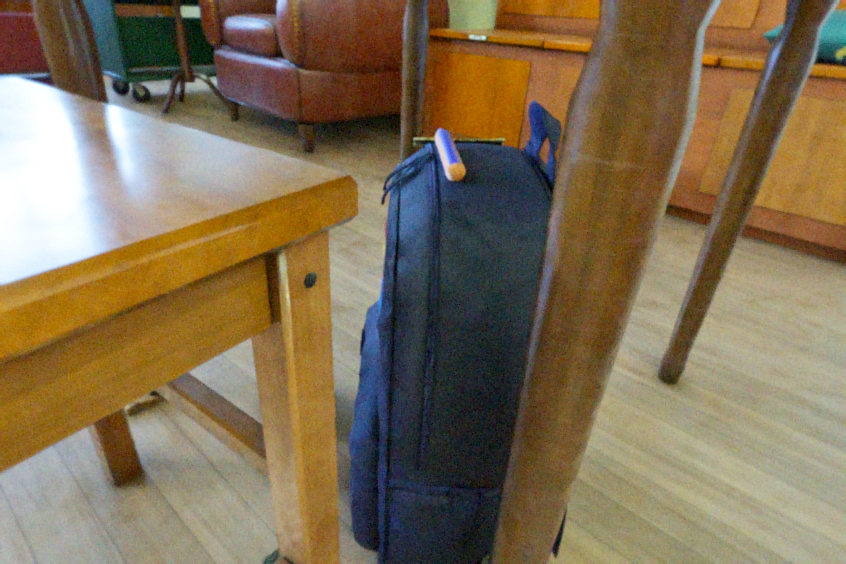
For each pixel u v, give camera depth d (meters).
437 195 0.383
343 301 1.016
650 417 0.766
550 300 0.239
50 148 0.256
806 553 0.582
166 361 0.209
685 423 0.759
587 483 0.654
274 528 0.578
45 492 0.604
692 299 0.763
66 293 0.150
